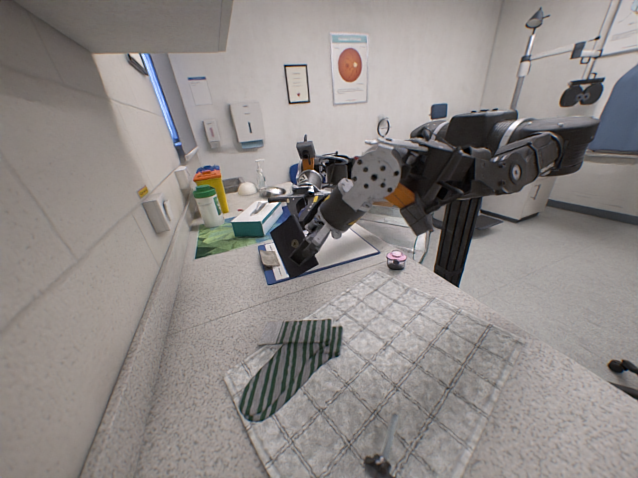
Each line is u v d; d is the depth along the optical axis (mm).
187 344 426
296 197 485
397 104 2858
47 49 353
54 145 309
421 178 290
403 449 260
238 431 295
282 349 386
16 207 231
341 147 2810
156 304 442
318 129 2615
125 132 574
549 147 378
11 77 270
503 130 480
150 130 812
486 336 376
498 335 375
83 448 230
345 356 369
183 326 467
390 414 292
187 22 414
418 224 281
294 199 482
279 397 321
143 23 401
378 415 292
